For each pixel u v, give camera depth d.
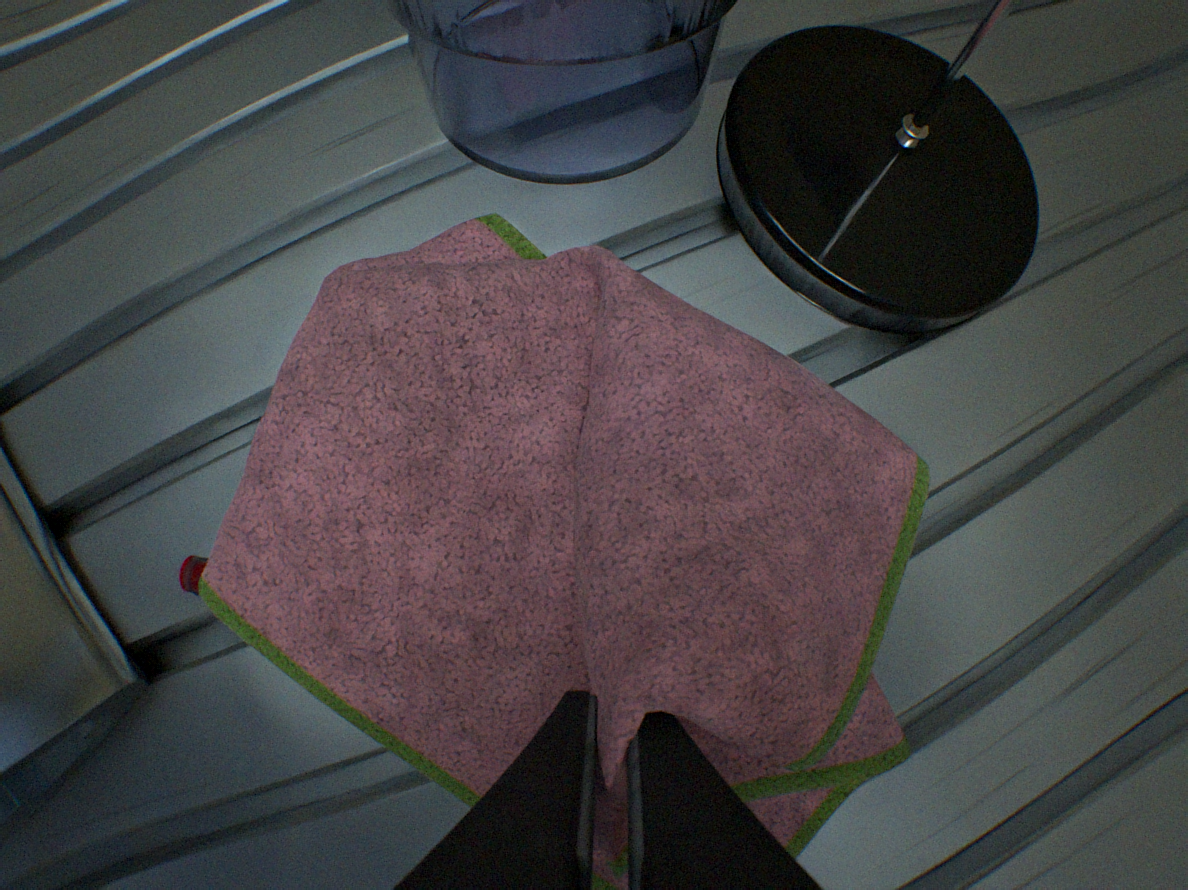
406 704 0.117
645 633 0.090
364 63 0.158
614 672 0.089
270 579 0.116
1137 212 0.163
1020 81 0.157
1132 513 0.132
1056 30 0.163
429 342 0.122
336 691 0.117
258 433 0.121
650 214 0.145
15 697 0.099
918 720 0.134
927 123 0.132
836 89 0.135
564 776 0.073
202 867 0.115
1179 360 0.149
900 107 0.133
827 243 0.129
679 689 0.082
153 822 0.118
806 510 0.107
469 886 0.053
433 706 0.117
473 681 0.115
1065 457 0.135
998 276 0.129
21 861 0.114
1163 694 0.122
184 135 0.152
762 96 0.137
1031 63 0.159
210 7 0.162
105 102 0.159
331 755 0.122
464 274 0.125
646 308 0.115
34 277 0.144
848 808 0.119
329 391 0.120
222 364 0.138
